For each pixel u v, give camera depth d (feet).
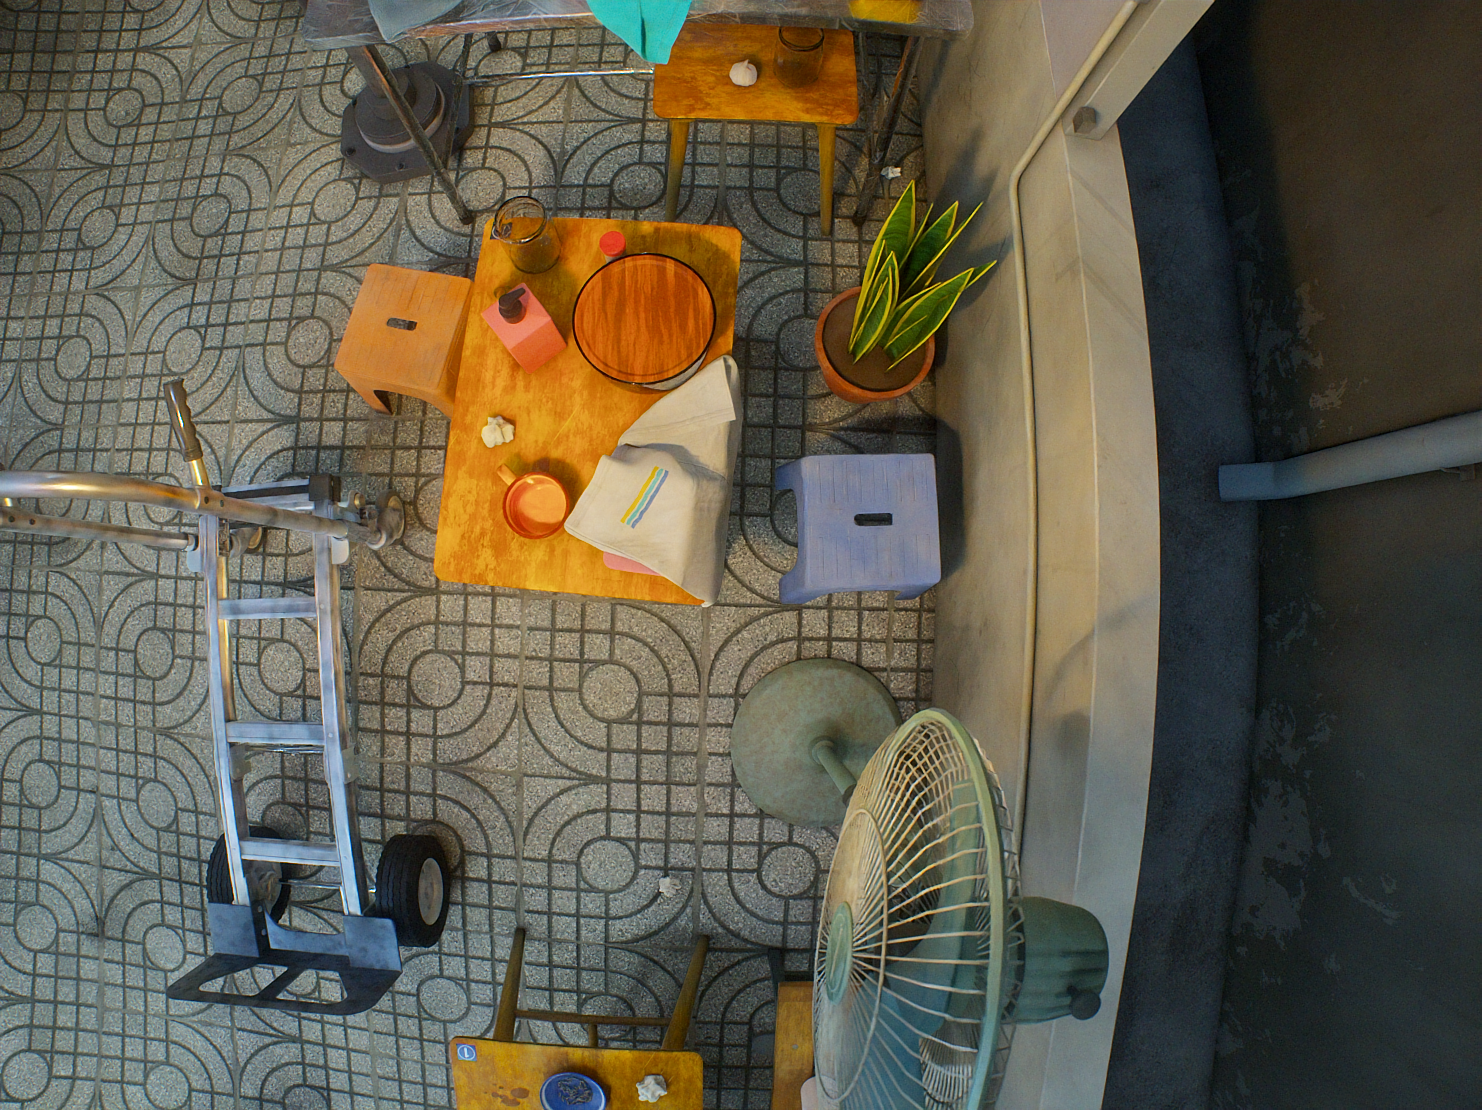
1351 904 4.004
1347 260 4.249
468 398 3.769
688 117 4.133
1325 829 4.313
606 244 3.574
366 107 5.247
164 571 5.336
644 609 5.330
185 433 2.817
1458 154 3.478
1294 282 4.803
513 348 3.381
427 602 5.328
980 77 4.116
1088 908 2.823
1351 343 4.266
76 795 5.193
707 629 5.322
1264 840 4.937
